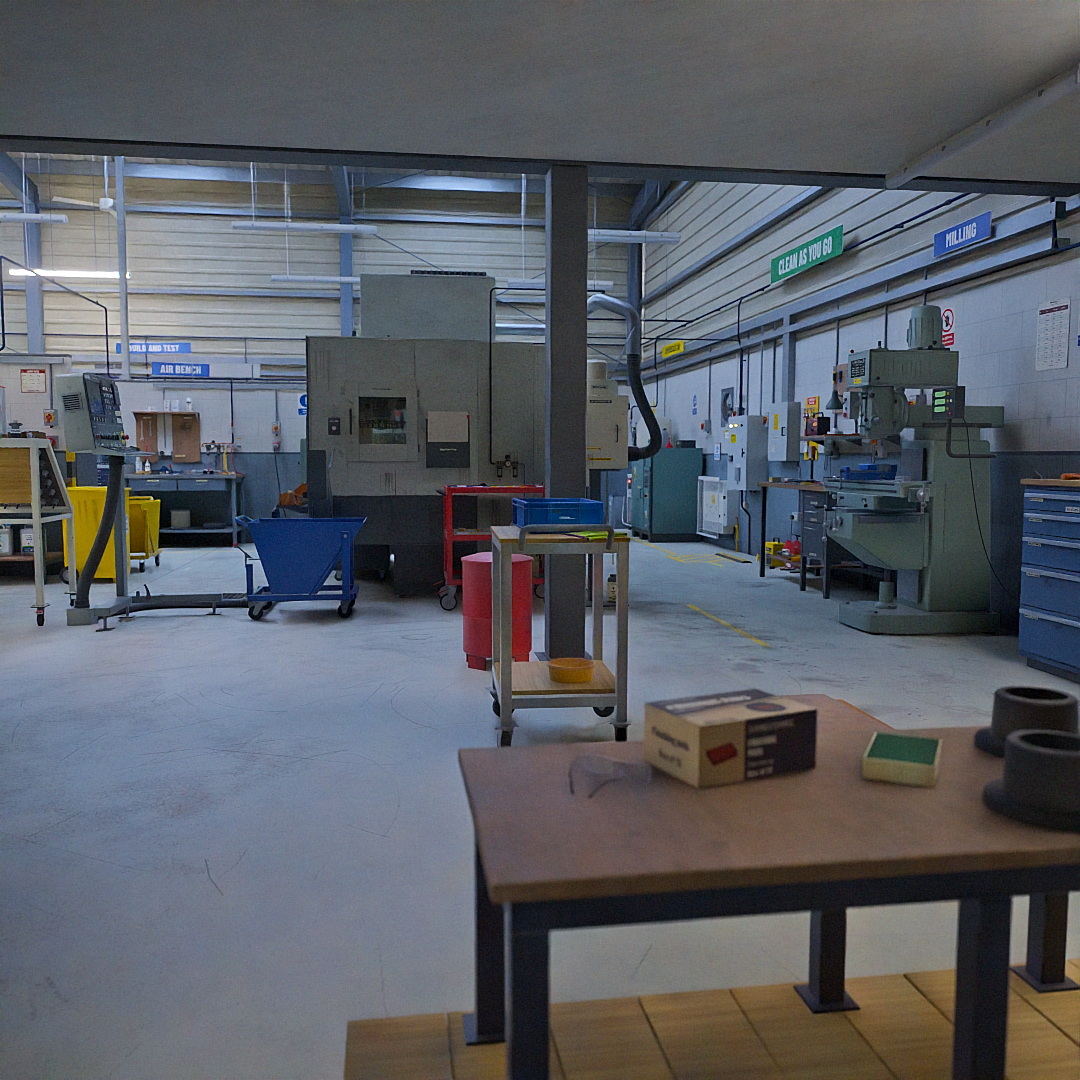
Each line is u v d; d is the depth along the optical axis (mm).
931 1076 1612
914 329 6282
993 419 6306
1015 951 2234
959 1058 1366
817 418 8816
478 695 4603
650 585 8525
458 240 15549
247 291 15073
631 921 1240
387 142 4862
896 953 2224
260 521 7095
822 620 6731
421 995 2046
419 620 6689
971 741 1786
